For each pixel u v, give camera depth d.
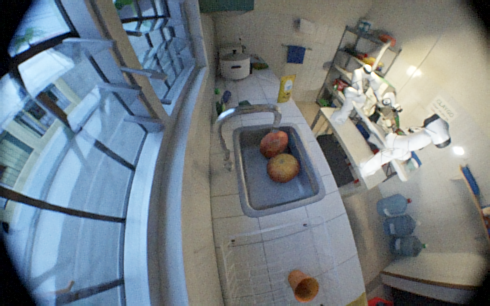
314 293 0.191
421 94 0.587
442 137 0.227
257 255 0.341
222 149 0.386
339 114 1.079
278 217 0.417
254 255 0.341
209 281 0.218
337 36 1.168
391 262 0.710
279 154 0.660
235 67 0.792
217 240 0.364
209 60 0.680
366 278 0.693
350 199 1.265
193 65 0.509
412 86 0.664
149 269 0.111
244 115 0.700
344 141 0.994
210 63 0.717
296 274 0.254
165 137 0.264
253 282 0.285
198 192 0.337
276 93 0.847
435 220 0.440
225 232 0.382
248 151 0.765
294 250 0.348
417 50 0.455
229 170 0.509
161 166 0.234
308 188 0.578
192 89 0.426
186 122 0.323
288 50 1.405
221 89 0.863
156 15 0.226
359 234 1.009
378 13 0.639
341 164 1.269
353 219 1.121
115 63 0.103
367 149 0.956
